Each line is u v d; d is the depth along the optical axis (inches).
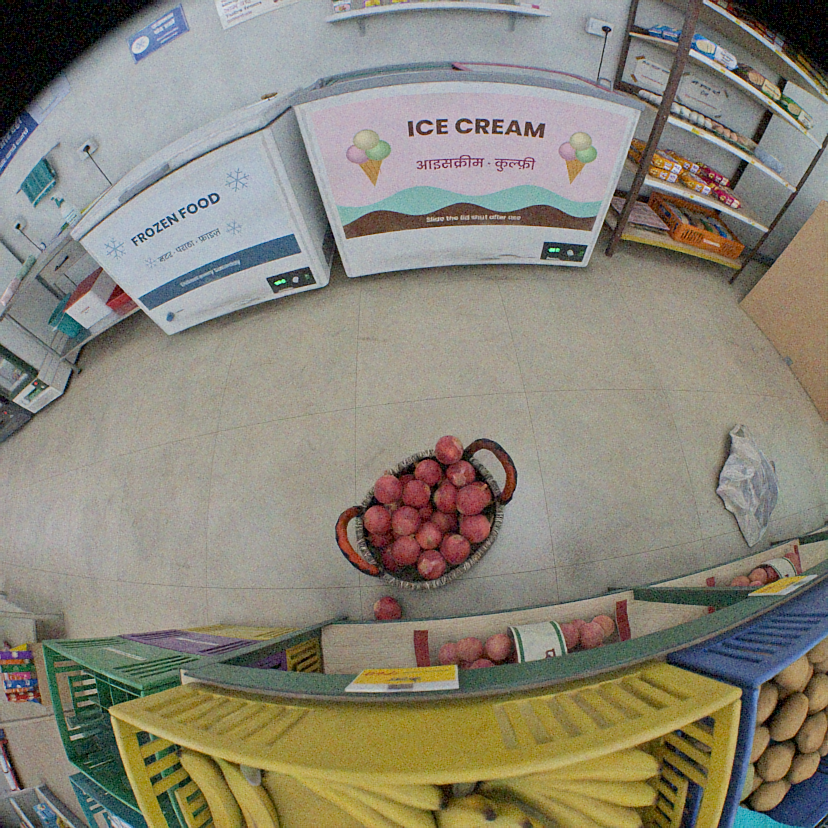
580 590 36.49
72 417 47.71
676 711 6.33
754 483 35.75
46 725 26.40
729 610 12.24
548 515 38.97
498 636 25.96
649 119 28.79
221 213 28.83
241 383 45.63
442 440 33.58
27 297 27.63
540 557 37.71
